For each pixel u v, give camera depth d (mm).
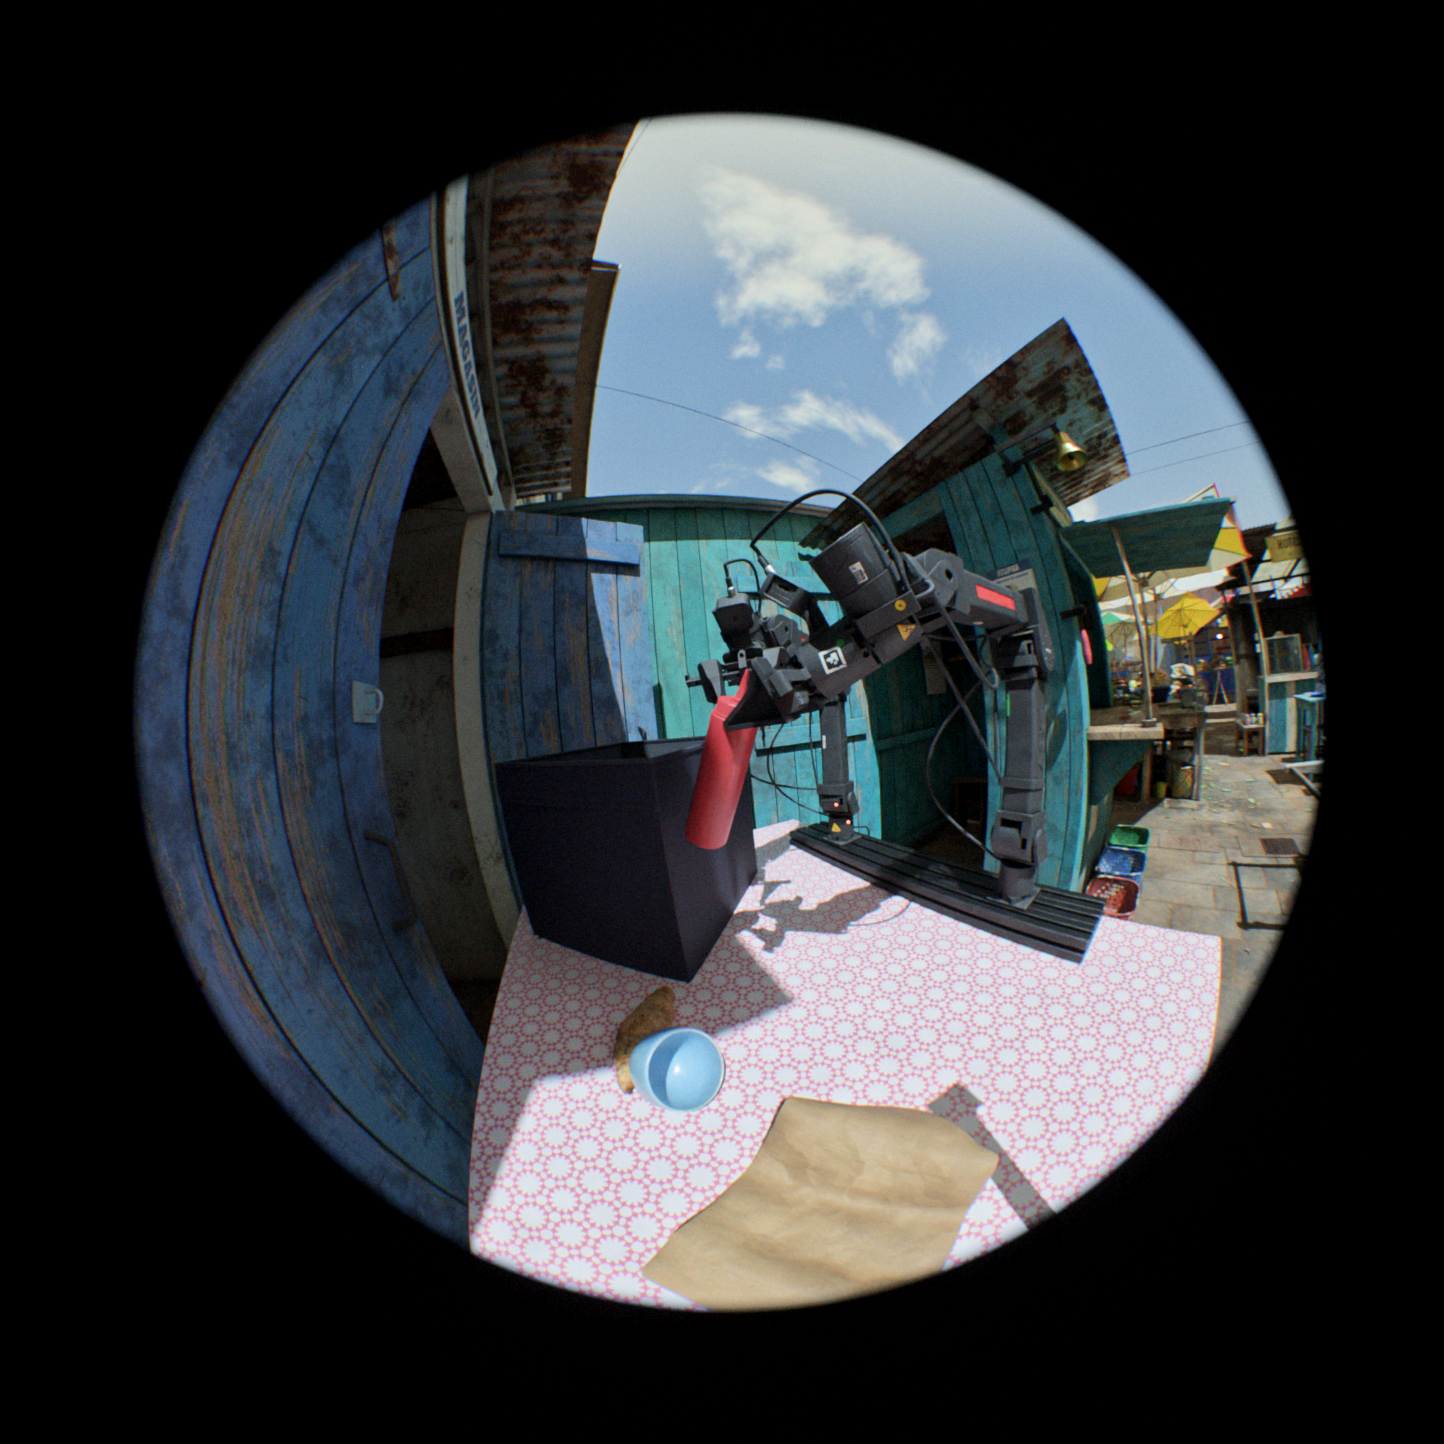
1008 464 818
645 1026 266
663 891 395
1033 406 716
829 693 303
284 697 165
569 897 452
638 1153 127
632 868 409
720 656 1803
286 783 158
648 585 1671
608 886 424
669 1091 204
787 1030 287
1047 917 292
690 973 395
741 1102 192
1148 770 1477
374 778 342
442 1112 149
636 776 399
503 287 329
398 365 197
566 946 466
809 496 264
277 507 103
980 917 380
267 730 136
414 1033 214
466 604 942
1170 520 417
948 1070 171
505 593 993
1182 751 1334
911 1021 255
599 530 1208
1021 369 565
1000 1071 141
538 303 441
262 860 98
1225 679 2740
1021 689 368
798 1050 254
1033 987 223
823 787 750
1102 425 618
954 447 1100
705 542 1804
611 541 1238
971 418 893
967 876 474
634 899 410
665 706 1678
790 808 1751
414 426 330
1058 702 902
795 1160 112
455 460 657
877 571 244
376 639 366
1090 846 948
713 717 354
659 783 400
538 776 458
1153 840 1000
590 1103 179
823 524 1798
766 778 1728
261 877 90
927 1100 147
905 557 261
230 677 84
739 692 356
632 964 420
